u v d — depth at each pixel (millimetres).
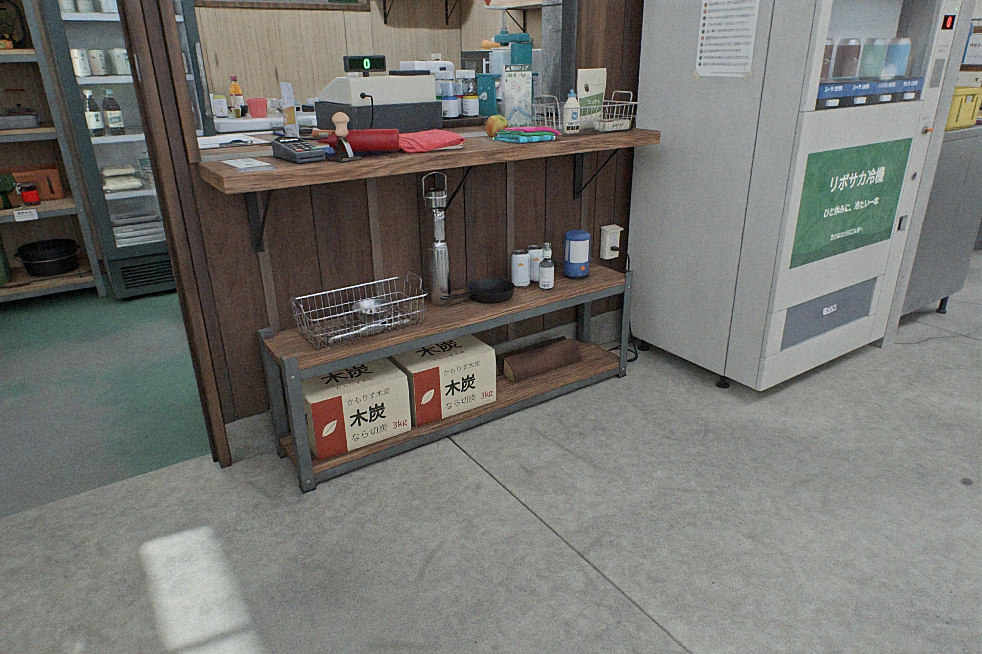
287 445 1945
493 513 1749
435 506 1780
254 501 1812
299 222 1874
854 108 1988
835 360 2578
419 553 1613
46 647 1370
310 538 1669
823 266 2174
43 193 3243
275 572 1560
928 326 2879
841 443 2035
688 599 1464
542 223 2379
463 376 2065
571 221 2454
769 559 1576
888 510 1736
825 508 1748
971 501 1765
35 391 2437
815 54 1799
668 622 1406
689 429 2123
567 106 2039
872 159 2137
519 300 2122
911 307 2736
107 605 1473
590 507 1766
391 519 1733
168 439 2115
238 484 1885
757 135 1993
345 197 1928
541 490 1838
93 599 1491
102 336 2915
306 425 1887
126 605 1473
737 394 2335
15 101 3302
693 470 1915
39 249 3366
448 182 2107
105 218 3101
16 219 3082
